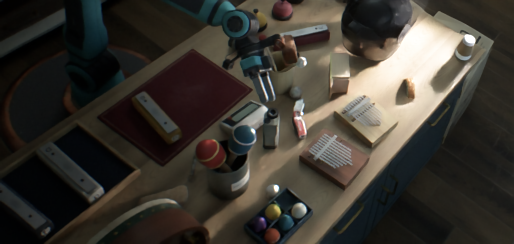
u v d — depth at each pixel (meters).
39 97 2.268
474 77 2.858
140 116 1.865
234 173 1.654
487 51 2.854
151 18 3.196
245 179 1.729
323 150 1.878
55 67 2.370
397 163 2.252
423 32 2.390
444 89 2.215
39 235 1.543
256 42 1.687
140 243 1.260
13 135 2.149
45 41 2.956
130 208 1.673
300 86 2.081
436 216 2.783
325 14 2.339
